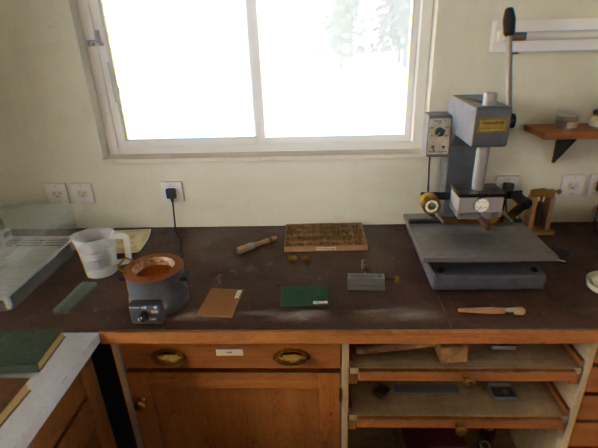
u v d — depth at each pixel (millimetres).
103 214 1742
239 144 1664
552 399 1324
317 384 1250
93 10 1493
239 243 1598
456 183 1512
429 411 1296
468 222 1366
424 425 1278
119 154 1688
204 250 1555
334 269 1407
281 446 1368
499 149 1581
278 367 1229
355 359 1250
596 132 1400
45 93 1556
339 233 1638
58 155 1648
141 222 1750
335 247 1516
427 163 1612
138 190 1695
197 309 1228
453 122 1414
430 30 1476
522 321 1136
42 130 1611
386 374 1205
